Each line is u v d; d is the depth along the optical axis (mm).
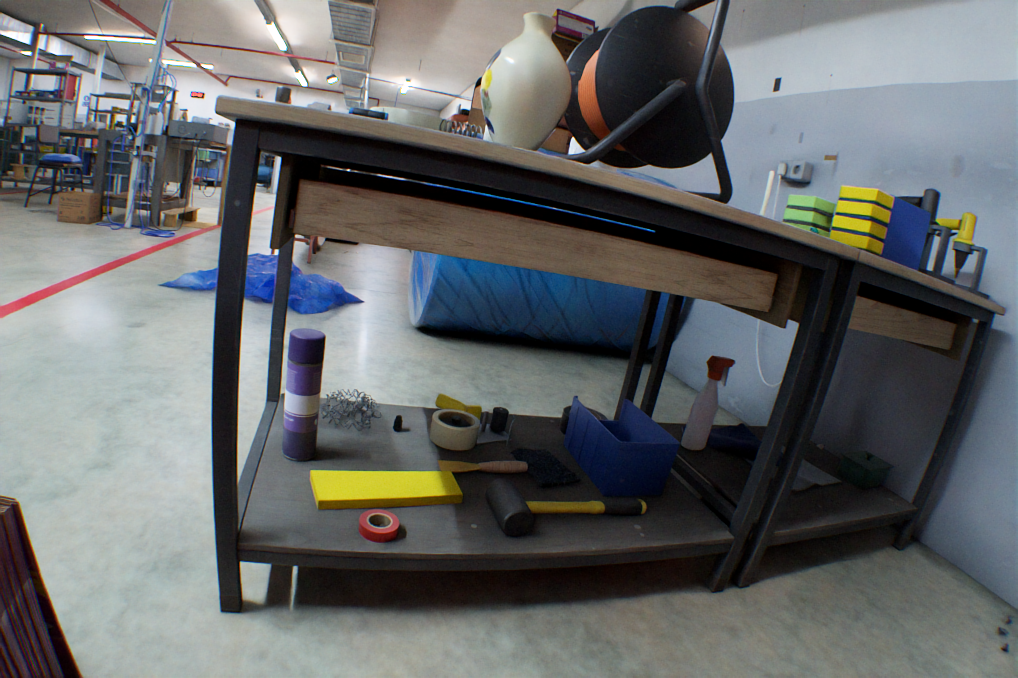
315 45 7414
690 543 891
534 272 2212
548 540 834
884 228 835
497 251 715
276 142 544
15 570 371
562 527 879
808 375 1613
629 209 681
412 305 2525
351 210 648
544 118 631
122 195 3995
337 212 644
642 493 1035
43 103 6420
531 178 635
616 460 989
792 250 777
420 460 1016
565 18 3626
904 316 1001
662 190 662
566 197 654
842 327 854
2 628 327
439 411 1140
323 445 985
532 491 984
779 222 729
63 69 4935
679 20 668
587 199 662
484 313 2312
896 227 874
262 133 537
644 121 654
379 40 6763
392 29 6163
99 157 3725
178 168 4713
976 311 1001
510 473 1038
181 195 4725
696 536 912
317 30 6550
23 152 5008
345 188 638
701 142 728
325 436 1022
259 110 510
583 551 822
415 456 1027
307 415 890
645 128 699
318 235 645
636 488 1026
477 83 4107
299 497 801
